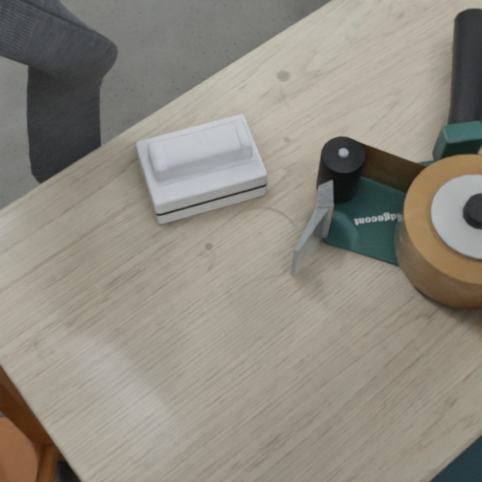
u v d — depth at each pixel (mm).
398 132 719
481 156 646
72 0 1962
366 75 747
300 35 767
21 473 1252
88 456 593
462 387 617
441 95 737
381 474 588
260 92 738
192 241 671
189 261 663
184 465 591
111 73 1865
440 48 761
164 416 607
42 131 701
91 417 606
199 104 732
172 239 672
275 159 706
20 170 1750
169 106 731
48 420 605
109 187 694
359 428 603
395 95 737
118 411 608
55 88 650
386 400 612
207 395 614
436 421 605
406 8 782
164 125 722
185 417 606
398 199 685
